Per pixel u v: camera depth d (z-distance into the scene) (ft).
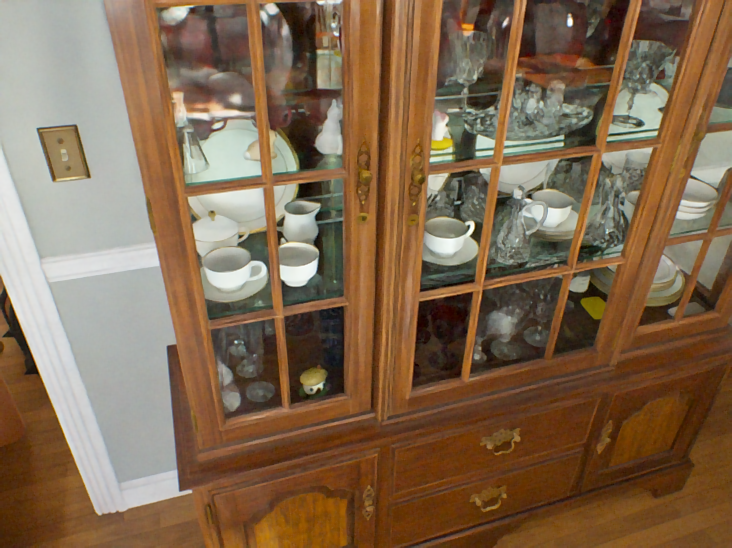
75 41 3.831
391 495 4.963
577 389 4.901
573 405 5.066
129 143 4.285
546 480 5.610
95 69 3.956
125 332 5.131
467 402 4.662
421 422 4.573
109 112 4.129
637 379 5.218
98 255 4.616
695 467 6.856
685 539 6.124
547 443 5.263
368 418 4.533
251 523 4.597
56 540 5.944
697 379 5.481
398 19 2.891
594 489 6.024
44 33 3.753
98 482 5.943
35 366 7.549
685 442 6.082
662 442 5.928
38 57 3.814
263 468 4.206
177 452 4.289
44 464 6.666
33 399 7.437
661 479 6.293
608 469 5.933
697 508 6.421
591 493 6.014
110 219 4.546
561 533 6.149
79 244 4.576
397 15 2.872
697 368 5.404
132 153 4.330
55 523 6.092
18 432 6.855
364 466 4.616
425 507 5.205
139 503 6.263
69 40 3.817
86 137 4.170
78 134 4.135
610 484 6.075
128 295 4.947
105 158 4.289
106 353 5.186
